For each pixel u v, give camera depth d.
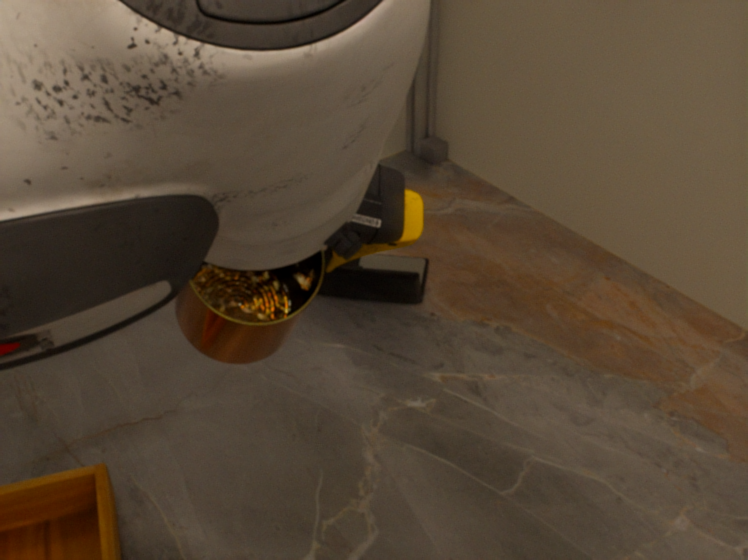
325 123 0.195
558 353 0.956
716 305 1.003
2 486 0.754
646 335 0.978
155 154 0.188
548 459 0.841
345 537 0.774
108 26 0.161
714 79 0.899
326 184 0.237
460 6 1.144
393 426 0.875
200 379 0.929
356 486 0.817
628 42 0.963
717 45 0.882
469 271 1.071
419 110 1.242
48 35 0.166
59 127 0.177
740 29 0.857
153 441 0.862
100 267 0.203
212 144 0.189
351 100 0.192
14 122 0.175
